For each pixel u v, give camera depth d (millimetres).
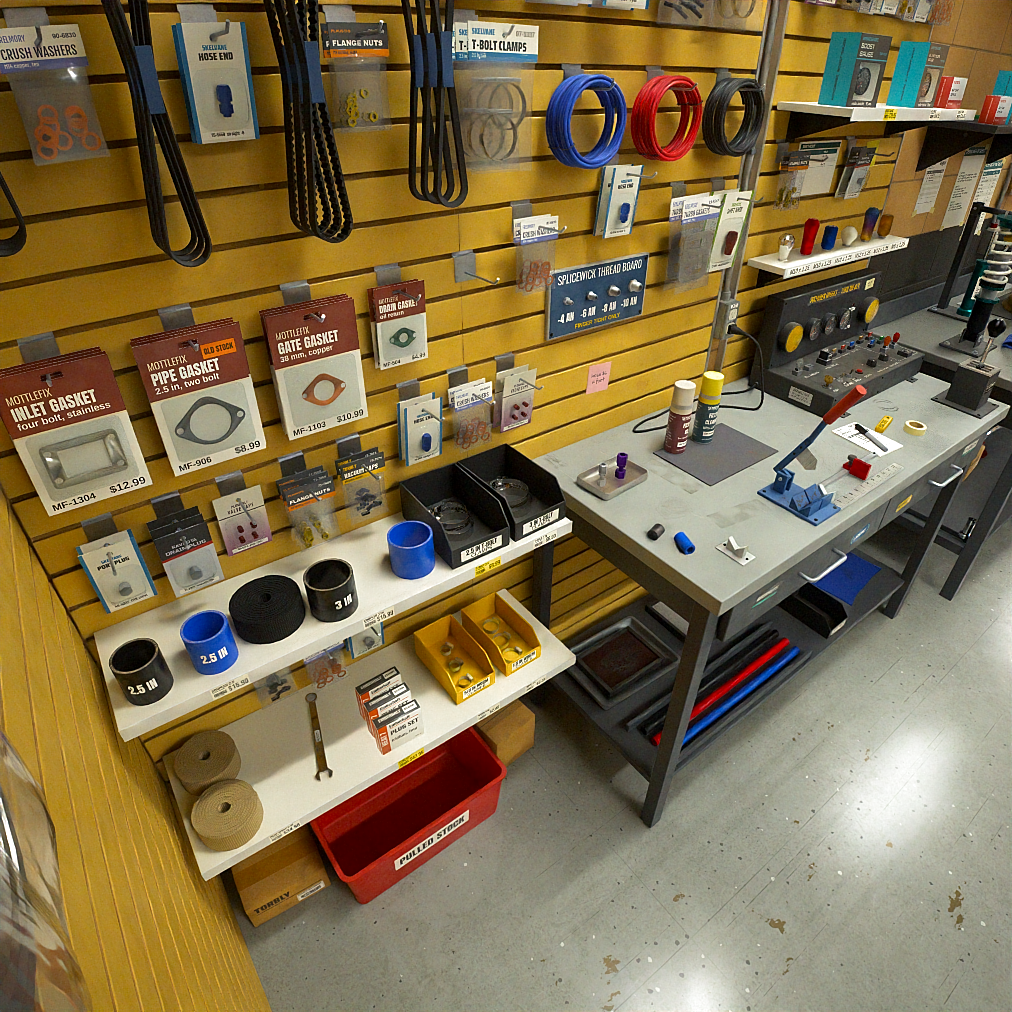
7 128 723
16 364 846
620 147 1287
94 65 744
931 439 1670
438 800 1777
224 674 1026
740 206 1503
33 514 950
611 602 2166
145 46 672
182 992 701
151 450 1016
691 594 1227
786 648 2005
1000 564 2615
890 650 2233
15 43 637
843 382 1791
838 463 1565
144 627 1107
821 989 1389
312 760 1317
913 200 2162
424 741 1359
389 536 1202
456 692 1414
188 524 1057
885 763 1867
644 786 1818
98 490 941
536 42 962
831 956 1445
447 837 1632
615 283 1445
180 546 1037
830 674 2148
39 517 957
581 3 1085
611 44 1160
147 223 864
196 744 1286
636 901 1560
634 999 1383
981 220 2597
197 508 1083
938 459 1612
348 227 916
